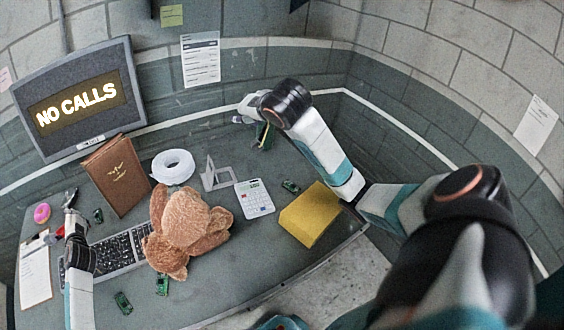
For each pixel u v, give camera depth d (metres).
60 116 0.372
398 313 0.078
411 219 0.203
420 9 0.563
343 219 0.642
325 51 0.921
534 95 0.257
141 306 0.363
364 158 1.221
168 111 0.707
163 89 0.640
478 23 0.366
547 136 0.237
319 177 0.784
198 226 0.427
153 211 0.428
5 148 0.284
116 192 0.499
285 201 0.684
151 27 0.472
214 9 0.544
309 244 0.544
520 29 0.207
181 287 0.430
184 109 0.743
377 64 0.910
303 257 0.536
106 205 0.570
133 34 0.452
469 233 0.072
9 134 0.284
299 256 0.538
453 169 0.703
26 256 0.298
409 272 0.088
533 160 0.316
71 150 0.453
